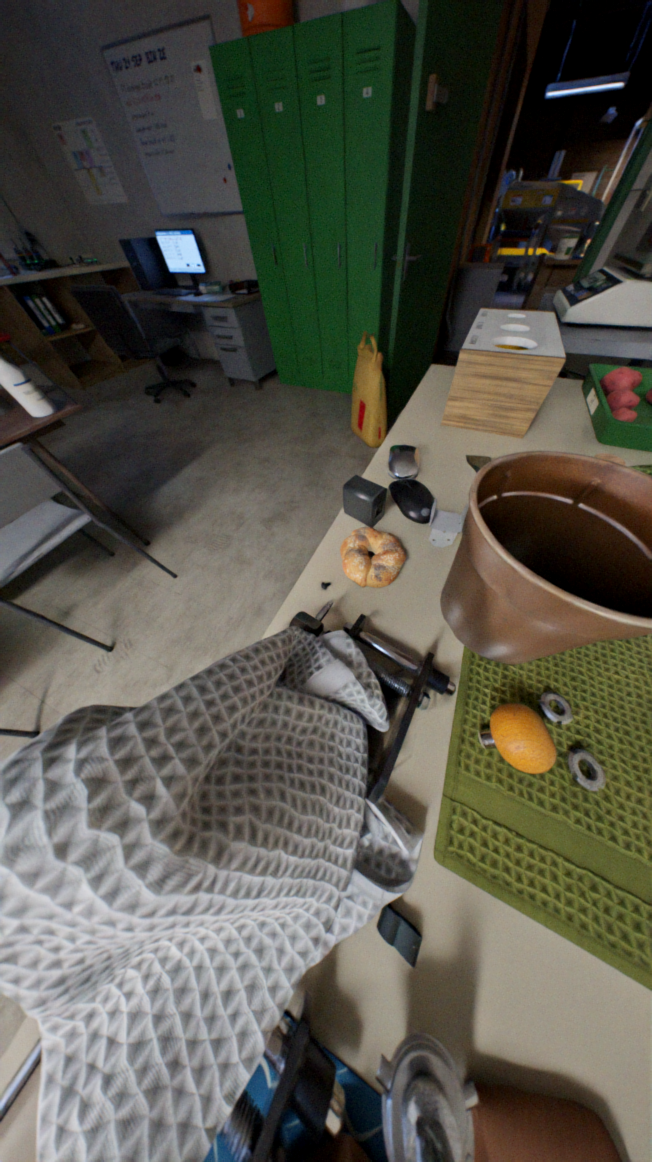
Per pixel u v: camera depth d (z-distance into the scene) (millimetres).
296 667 221
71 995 102
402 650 278
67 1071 115
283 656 192
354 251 1954
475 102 1505
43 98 2303
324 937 151
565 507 242
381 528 387
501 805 202
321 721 190
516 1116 128
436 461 488
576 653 270
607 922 168
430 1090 120
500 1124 126
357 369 1911
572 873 181
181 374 3290
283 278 2246
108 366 3223
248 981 136
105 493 1868
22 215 2643
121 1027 122
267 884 122
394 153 1641
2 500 795
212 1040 123
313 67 1465
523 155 8812
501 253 6893
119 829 87
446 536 342
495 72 2023
